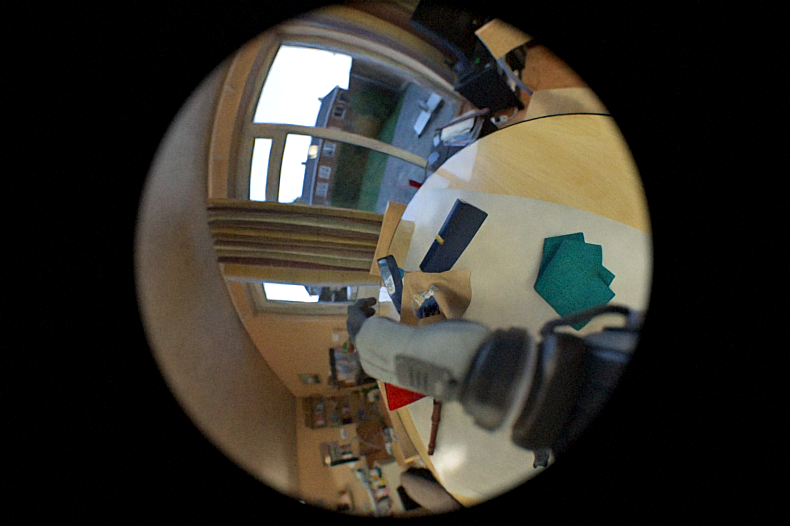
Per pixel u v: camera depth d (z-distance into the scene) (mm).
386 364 86
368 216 1042
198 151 340
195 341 415
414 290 406
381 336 91
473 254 287
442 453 205
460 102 1015
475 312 265
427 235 453
